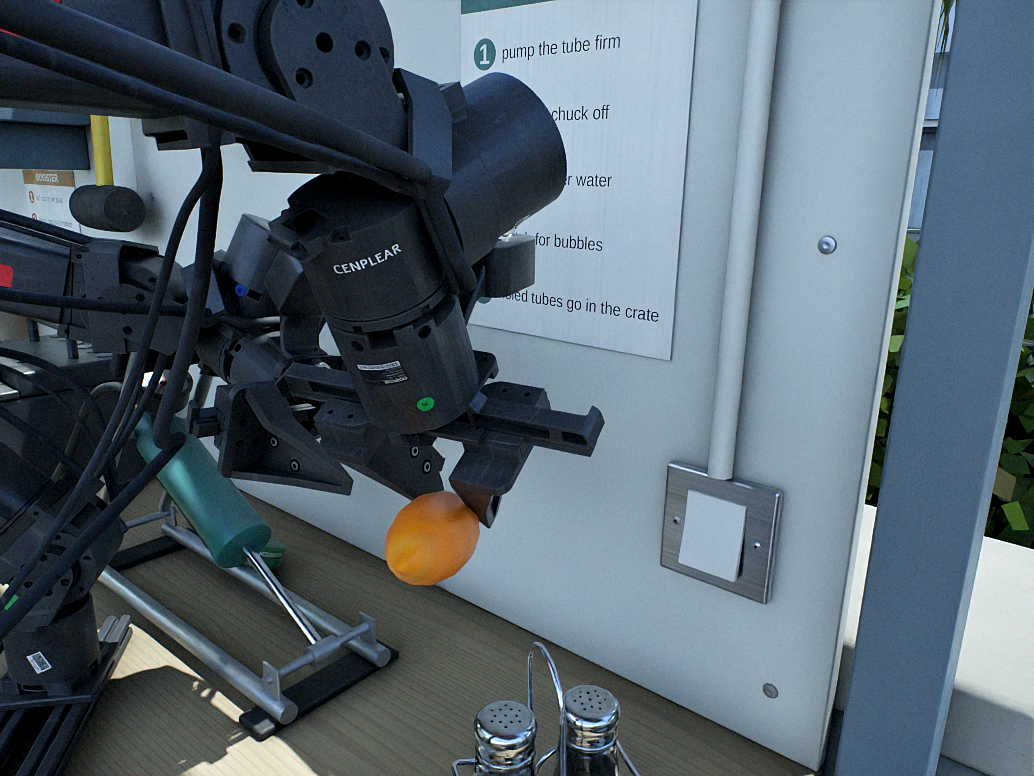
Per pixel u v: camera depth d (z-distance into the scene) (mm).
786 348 499
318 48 243
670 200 529
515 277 386
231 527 645
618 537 618
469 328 679
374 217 279
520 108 311
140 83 155
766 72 458
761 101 462
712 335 531
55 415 918
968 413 399
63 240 479
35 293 410
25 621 542
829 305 476
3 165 1017
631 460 595
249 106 155
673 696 613
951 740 503
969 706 492
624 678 645
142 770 535
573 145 570
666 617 603
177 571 799
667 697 618
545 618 689
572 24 551
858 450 482
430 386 329
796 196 476
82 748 554
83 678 583
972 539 411
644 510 596
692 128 511
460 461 359
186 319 337
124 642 666
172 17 219
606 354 591
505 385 372
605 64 540
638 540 606
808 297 484
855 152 450
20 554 536
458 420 365
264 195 839
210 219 303
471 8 606
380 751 558
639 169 539
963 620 450
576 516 642
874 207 449
